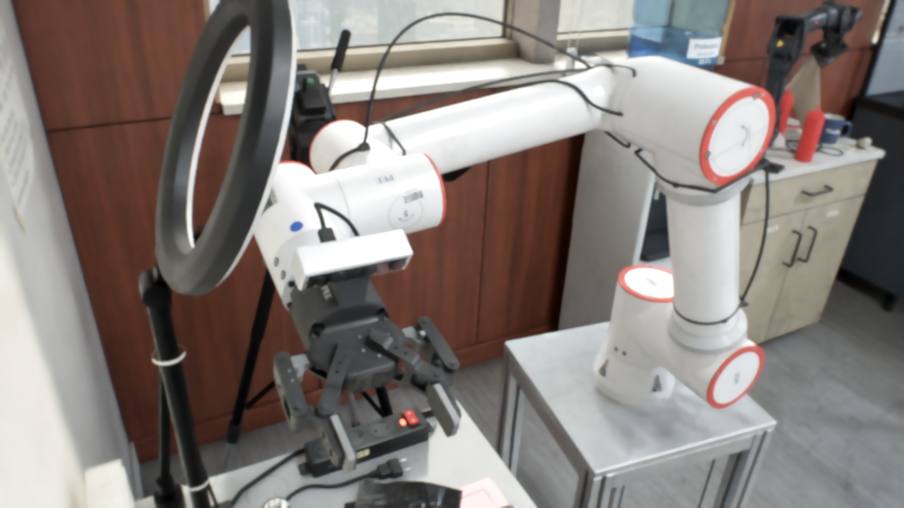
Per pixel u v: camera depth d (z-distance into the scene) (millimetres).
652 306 1090
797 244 2319
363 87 1839
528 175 2234
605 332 1364
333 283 514
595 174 2145
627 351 1148
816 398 2410
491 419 2260
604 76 858
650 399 1164
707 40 1823
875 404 2391
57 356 1047
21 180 1026
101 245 1692
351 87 1835
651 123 796
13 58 1245
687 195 811
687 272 907
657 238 2197
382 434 1093
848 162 2282
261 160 440
